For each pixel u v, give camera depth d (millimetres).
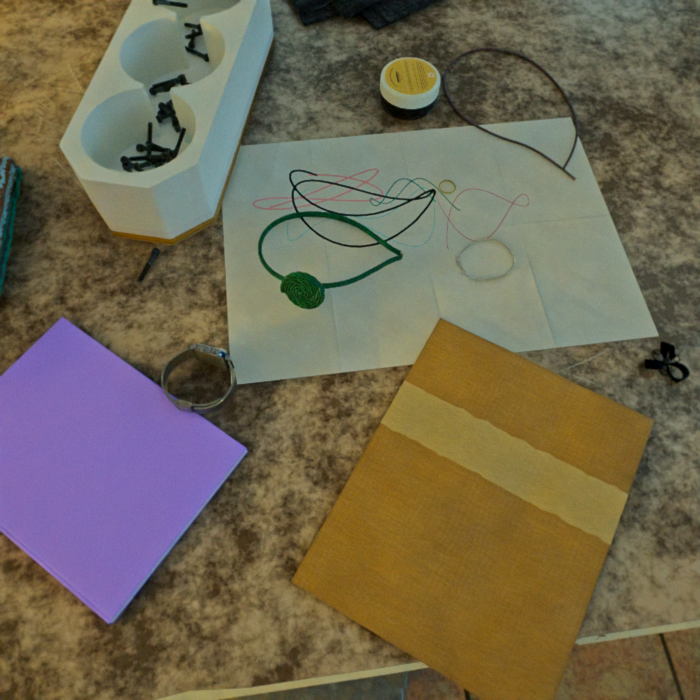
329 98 716
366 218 638
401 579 475
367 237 627
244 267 608
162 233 602
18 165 664
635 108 717
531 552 485
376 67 741
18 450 513
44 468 506
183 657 454
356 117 703
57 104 705
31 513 490
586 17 789
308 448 527
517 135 694
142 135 646
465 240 627
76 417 526
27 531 483
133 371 546
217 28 635
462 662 452
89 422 525
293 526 498
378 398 549
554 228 636
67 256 612
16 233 623
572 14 791
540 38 769
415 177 664
